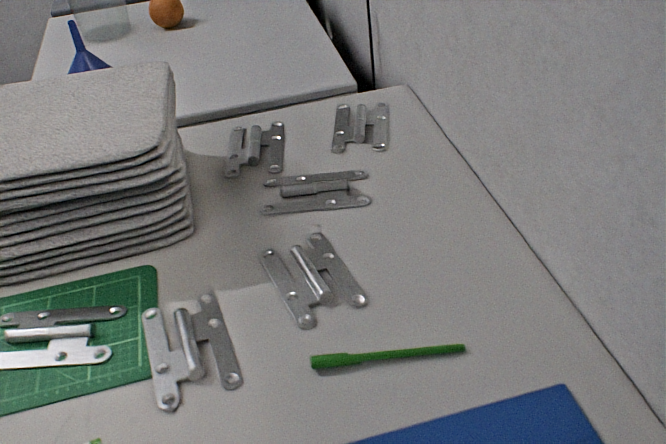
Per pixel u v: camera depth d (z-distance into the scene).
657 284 0.541
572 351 0.642
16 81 2.867
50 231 0.766
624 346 0.615
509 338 0.661
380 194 0.869
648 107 0.501
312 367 0.642
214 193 0.903
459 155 0.926
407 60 1.089
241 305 0.729
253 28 1.356
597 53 0.551
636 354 0.597
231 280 0.763
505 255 0.757
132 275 0.780
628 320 0.598
